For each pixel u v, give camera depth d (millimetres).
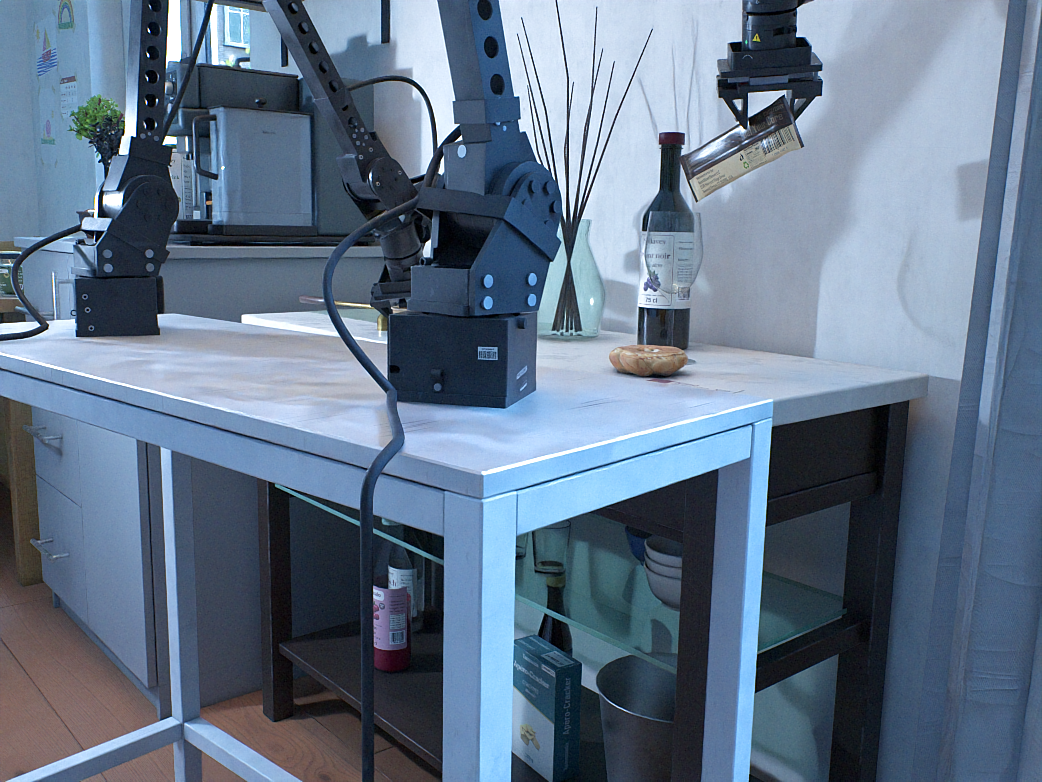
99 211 1162
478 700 564
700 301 1496
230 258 1832
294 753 1767
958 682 1048
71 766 1344
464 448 597
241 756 1377
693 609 1028
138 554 1816
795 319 1370
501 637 571
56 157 3953
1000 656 1046
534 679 1420
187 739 1464
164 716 1876
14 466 2478
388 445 576
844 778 1285
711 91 1443
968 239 1175
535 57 1728
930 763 1137
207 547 1884
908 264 1235
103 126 2013
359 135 1339
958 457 1069
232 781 1675
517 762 1461
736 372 1181
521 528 574
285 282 1911
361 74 2164
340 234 1999
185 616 1447
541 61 1717
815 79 1039
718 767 836
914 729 1289
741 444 767
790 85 1041
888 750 1322
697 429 710
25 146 4159
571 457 600
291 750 1777
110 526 1930
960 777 1072
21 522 2507
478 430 650
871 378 1155
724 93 1077
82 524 2080
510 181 741
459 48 729
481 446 603
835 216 1307
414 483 582
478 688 562
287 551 1839
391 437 624
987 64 1139
